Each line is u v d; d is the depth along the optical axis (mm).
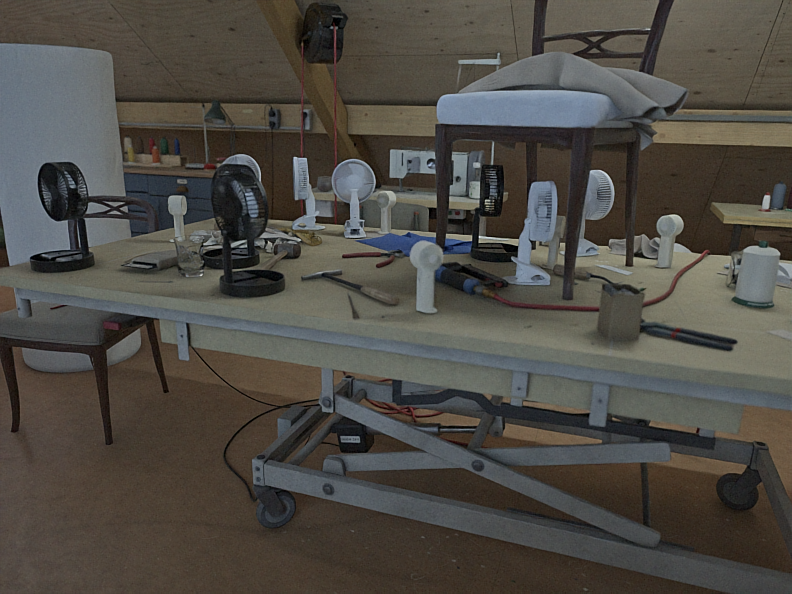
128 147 4706
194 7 3672
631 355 1163
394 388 1732
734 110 3452
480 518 1624
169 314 1539
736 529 1960
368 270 1767
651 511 2042
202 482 2156
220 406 2717
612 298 1224
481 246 1984
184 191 4168
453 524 1656
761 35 2997
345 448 2083
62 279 1613
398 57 3698
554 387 1274
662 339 1252
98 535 1877
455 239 2151
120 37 4095
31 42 4368
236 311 1420
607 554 1529
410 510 1691
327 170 5187
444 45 3521
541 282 1652
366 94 4102
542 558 1814
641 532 1497
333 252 1991
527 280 1655
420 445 1641
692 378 1121
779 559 1828
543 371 1254
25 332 2309
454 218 3399
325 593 1666
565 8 3097
